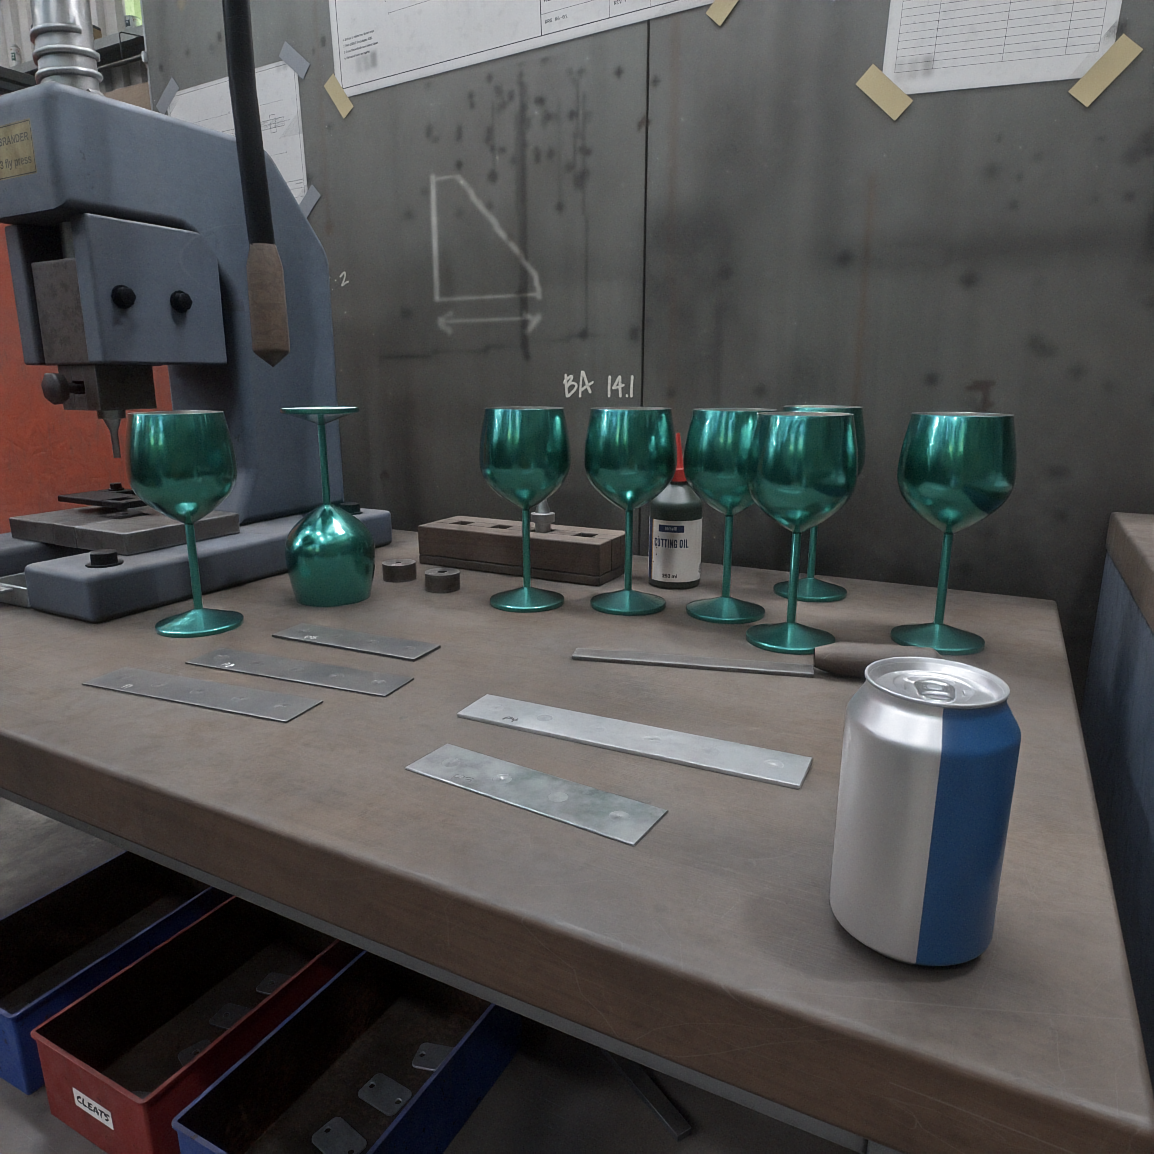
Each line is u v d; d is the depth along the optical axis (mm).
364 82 1152
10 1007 1128
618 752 524
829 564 990
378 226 1193
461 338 1167
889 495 942
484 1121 962
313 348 1110
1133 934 515
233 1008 1126
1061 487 860
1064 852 412
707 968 332
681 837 427
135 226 868
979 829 309
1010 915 364
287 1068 965
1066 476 856
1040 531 878
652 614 828
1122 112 770
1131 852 551
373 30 1127
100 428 2205
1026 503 878
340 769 501
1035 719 573
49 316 891
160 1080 1012
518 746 533
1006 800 313
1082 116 785
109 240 845
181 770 500
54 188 798
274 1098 951
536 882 389
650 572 938
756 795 470
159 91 1339
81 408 913
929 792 306
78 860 1871
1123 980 324
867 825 325
